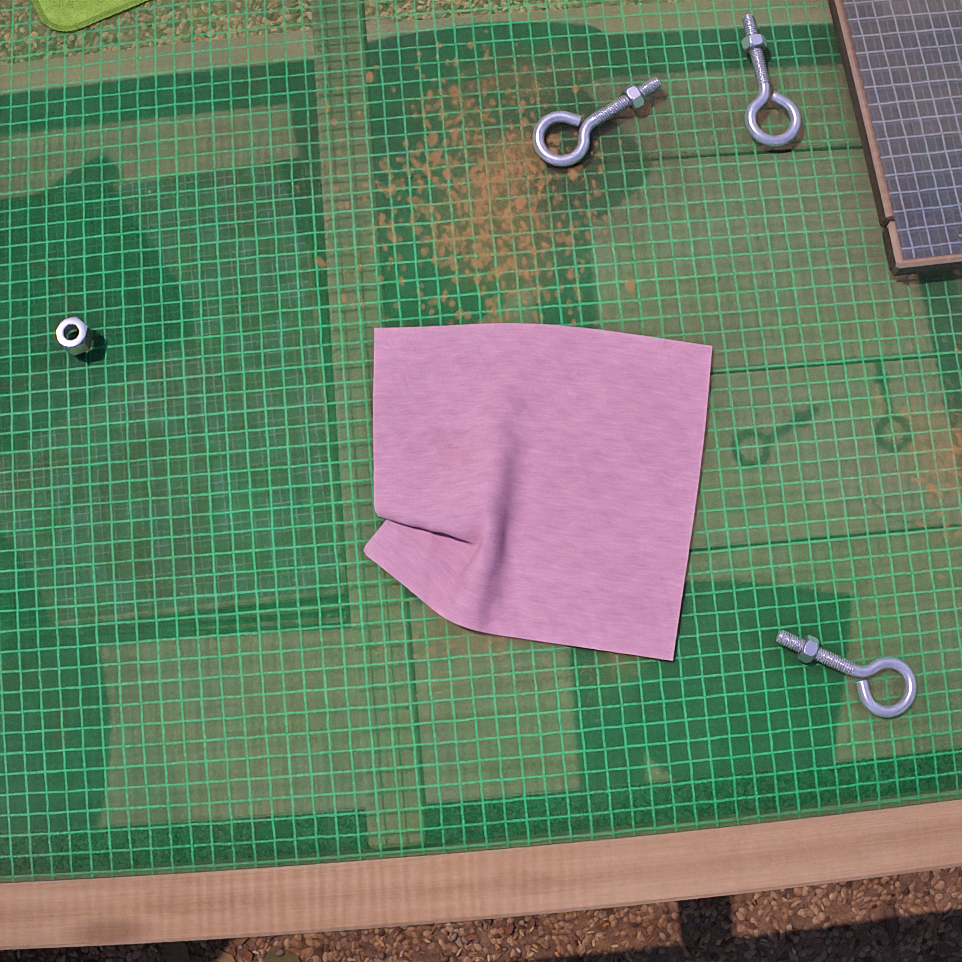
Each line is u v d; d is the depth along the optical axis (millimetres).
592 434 858
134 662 837
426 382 863
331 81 910
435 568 843
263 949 1460
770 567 850
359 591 846
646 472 854
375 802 823
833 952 1463
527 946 1463
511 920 1468
